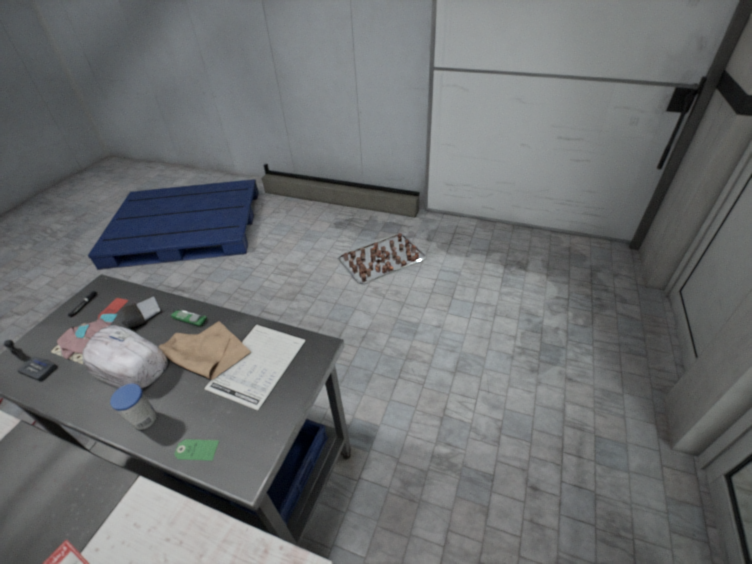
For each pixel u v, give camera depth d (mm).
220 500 1661
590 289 2800
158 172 4429
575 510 1775
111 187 4221
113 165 4621
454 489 1866
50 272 3194
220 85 3685
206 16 3302
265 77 3478
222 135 4053
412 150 3447
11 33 3668
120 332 1346
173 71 3760
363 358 2445
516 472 1910
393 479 1911
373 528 1759
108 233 3302
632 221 3024
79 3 3628
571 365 2343
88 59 4013
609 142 2732
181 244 3141
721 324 2023
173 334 1510
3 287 3081
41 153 4137
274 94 3555
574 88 2600
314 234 3423
